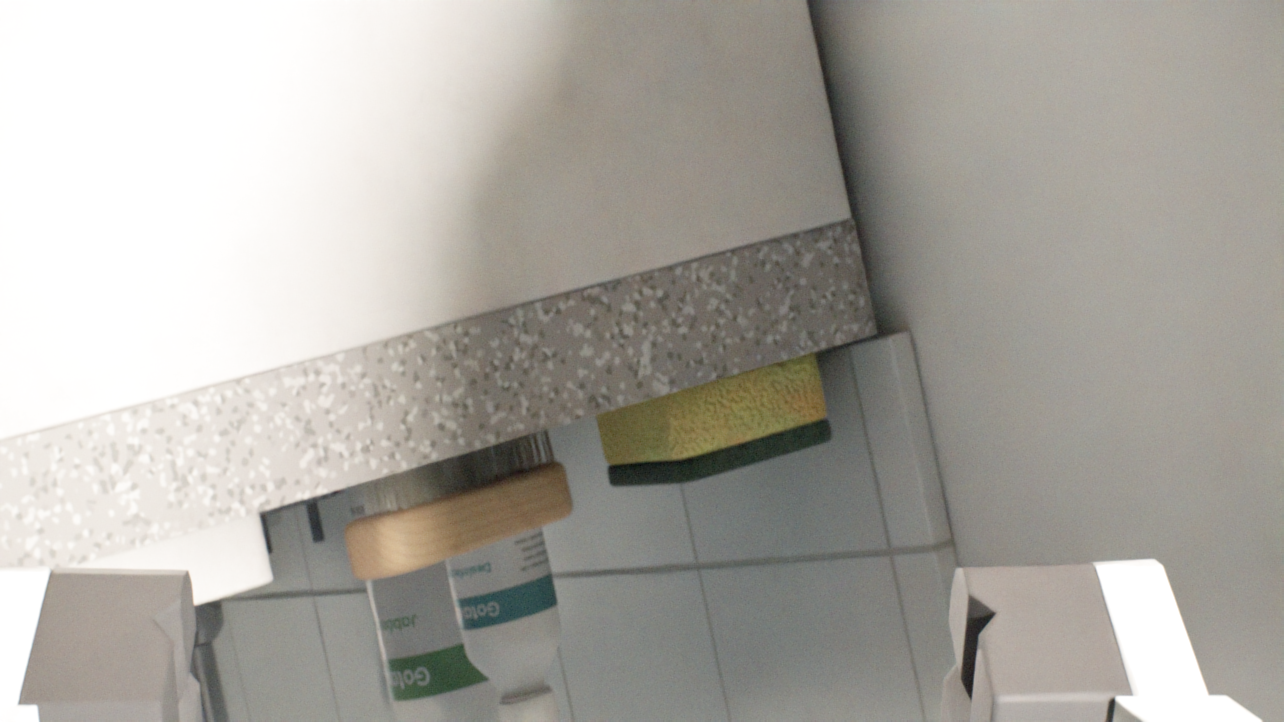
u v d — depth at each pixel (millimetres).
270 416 894
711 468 1002
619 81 971
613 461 1073
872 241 1031
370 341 914
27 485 851
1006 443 983
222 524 940
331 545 1524
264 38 904
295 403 899
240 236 894
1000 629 181
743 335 988
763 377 1011
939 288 1000
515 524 992
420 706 1174
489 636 1074
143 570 186
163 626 181
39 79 864
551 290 950
